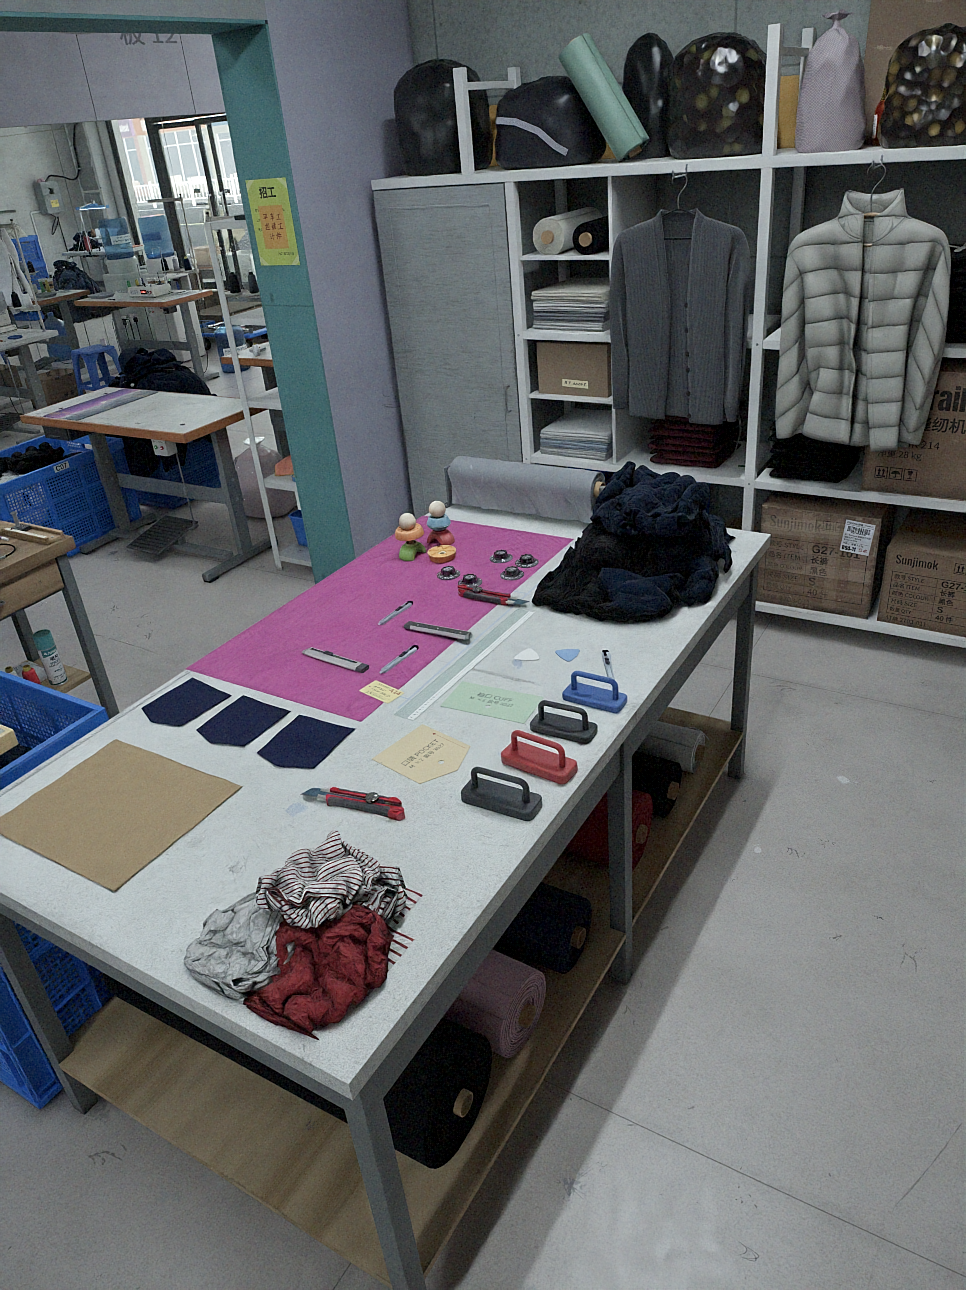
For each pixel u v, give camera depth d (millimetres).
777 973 2209
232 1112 1814
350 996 1239
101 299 8135
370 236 3719
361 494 3995
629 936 2159
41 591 3067
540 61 3475
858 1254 1654
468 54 3602
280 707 1945
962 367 2902
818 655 3434
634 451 3734
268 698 1980
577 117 3171
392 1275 1490
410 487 4295
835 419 2999
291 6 3139
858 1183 1764
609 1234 1724
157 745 1859
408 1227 1438
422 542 2644
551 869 2330
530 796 1589
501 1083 1822
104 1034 2001
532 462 3806
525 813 1555
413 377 3915
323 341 3605
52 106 7923
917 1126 1851
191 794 1701
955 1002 2094
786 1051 2026
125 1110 1843
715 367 3127
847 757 2898
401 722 1858
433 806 1621
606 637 2085
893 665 3332
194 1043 1962
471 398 3812
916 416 2863
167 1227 1801
